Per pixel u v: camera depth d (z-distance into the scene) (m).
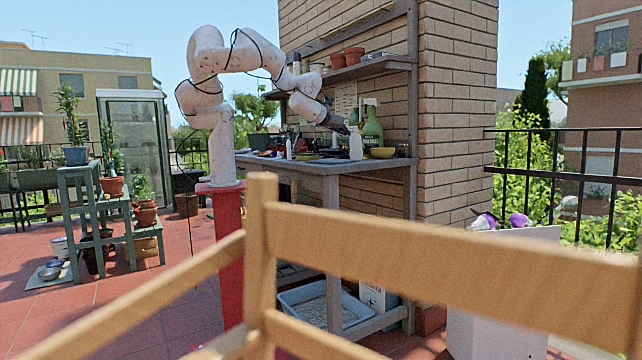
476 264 0.220
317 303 1.747
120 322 0.272
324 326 1.501
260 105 3.287
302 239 0.318
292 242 0.328
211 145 1.188
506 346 1.202
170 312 1.777
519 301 0.206
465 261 0.224
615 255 0.177
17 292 2.039
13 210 3.402
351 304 1.666
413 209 1.427
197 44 0.924
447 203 1.494
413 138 1.381
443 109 1.409
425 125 1.359
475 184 1.604
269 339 0.354
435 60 1.349
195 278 0.327
